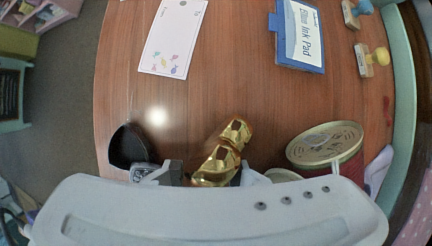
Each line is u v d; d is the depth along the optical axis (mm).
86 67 1029
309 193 78
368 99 180
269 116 180
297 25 152
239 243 57
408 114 142
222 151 116
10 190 1123
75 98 1050
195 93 176
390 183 171
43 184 1127
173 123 179
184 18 166
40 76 1014
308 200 74
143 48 170
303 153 145
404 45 123
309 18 151
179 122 179
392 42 156
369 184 162
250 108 178
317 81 176
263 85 176
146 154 162
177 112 178
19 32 612
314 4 165
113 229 57
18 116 828
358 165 99
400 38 128
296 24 152
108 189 80
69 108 1056
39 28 842
